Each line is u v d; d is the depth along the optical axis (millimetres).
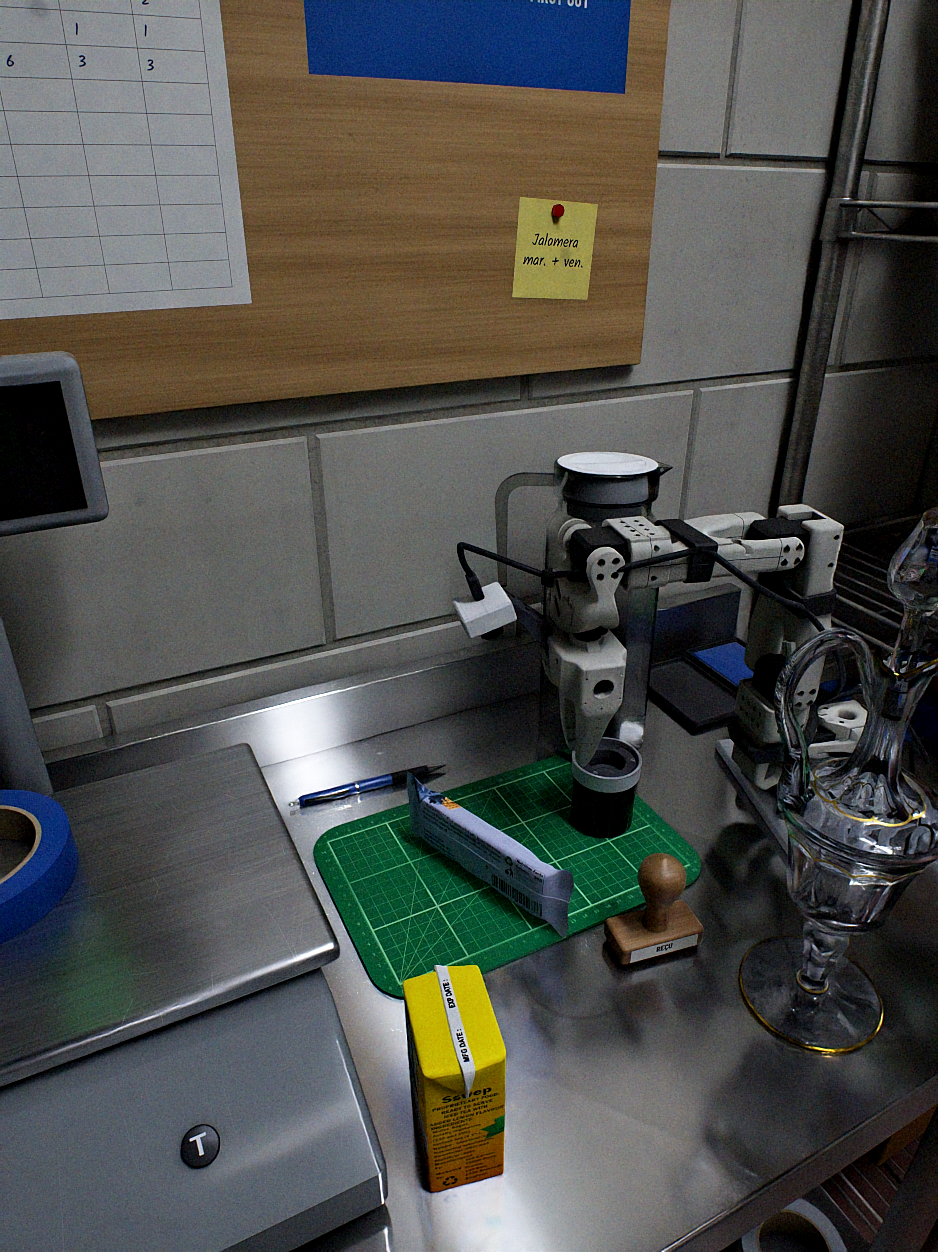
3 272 510
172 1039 405
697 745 768
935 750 945
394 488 714
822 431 927
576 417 768
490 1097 393
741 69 696
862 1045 489
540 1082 473
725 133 718
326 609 736
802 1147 438
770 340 837
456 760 749
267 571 691
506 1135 446
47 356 458
